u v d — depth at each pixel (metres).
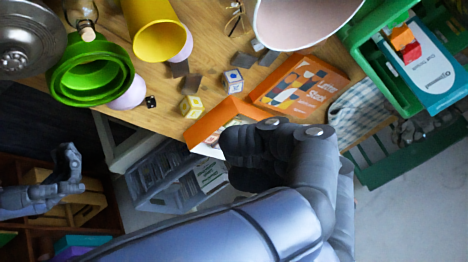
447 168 1.395
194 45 0.703
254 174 0.182
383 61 0.940
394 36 0.671
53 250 1.715
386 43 0.846
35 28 0.471
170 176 1.407
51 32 0.487
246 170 0.183
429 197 1.402
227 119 0.856
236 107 0.850
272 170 0.170
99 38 0.592
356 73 0.999
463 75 0.752
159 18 0.493
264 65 0.807
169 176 1.409
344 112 1.148
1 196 0.550
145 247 0.084
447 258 1.331
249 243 0.088
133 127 1.775
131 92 0.657
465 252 1.309
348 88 1.048
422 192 1.417
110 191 2.146
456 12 0.795
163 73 0.731
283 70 0.841
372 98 1.150
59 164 0.630
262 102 0.895
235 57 0.756
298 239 0.092
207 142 0.918
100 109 0.747
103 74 0.633
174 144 1.441
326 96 0.985
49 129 1.903
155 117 0.832
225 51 0.746
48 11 0.469
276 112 1.008
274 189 0.101
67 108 1.833
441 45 0.786
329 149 0.124
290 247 0.091
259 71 0.838
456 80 0.757
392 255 1.417
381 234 1.452
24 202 0.553
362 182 1.455
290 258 0.092
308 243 0.093
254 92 0.882
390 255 1.421
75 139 2.040
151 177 1.452
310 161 0.116
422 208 1.405
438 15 0.896
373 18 0.561
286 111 0.971
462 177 1.365
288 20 0.496
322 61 0.887
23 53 0.480
